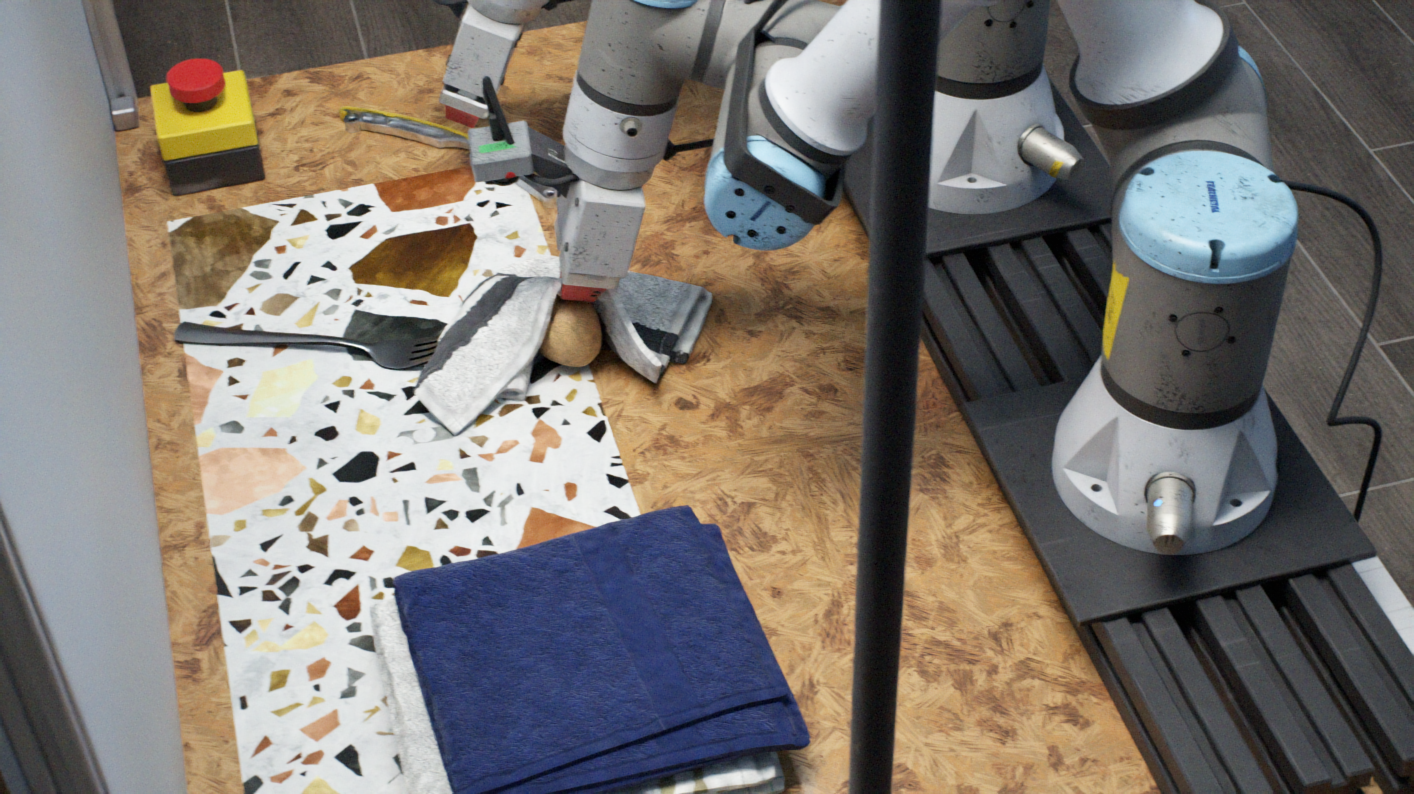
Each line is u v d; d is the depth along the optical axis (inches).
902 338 26.48
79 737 25.66
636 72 46.49
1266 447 45.50
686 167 59.52
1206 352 42.63
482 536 49.19
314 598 47.91
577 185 49.18
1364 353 93.80
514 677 43.66
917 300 26.17
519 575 45.62
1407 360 93.40
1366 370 92.99
